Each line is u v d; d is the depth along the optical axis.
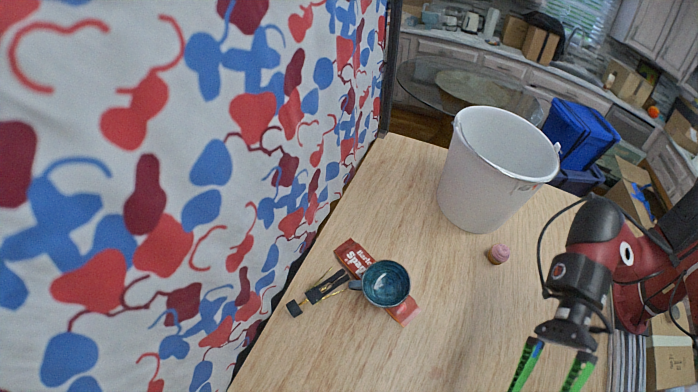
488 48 1.624
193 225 0.275
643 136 1.279
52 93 0.086
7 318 0.064
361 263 0.601
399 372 0.457
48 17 0.063
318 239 0.683
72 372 0.114
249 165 0.350
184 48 0.183
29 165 0.084
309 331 0.522
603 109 1.405
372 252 0.655
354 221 0.721
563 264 0.245
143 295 0.208
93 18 0.094
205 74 0.222
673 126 0.961
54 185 0.107
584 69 1.601
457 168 0.586
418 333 0.512
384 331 0.520
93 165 0.133
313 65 0.395
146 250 0.209
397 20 0.627
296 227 0.563
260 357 0.477
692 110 0.827
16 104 0.065
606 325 0.168
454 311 0.540
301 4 0.299
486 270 0.604
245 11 0.220
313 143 0.505
